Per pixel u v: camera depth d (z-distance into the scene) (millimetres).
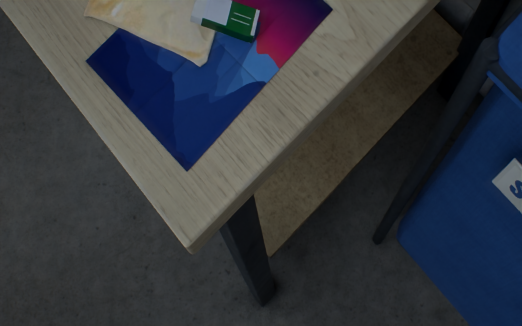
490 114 687
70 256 1361
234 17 522
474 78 618
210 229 495
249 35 522
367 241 1384
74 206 1396
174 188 493
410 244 1245
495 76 594
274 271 1360
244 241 733
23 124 1454
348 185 1423
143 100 515
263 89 521
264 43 533
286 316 1331
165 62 526
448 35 1327
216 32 536
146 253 1367
